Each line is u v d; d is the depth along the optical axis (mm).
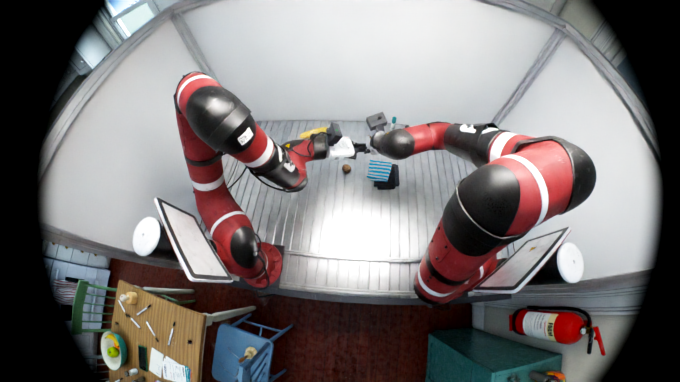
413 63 820
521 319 770
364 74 906
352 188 1034
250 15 627
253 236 590
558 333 531
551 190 174
